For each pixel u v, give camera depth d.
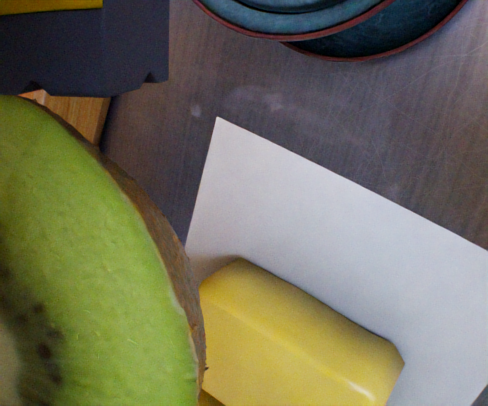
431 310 0.181
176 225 0.253
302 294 0.208
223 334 0.196
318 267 0.208
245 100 0.208
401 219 0.180
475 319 0.171
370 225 0.188
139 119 0.249
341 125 0.185
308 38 0.118
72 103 0.229
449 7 0.136
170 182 0.248
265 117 0.204
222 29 0.205
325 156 0.193
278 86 0.197
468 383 0.178
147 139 0.250
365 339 0.190
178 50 0.223
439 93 0.160
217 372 0.205
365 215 0.189
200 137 0.228
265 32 0.125
